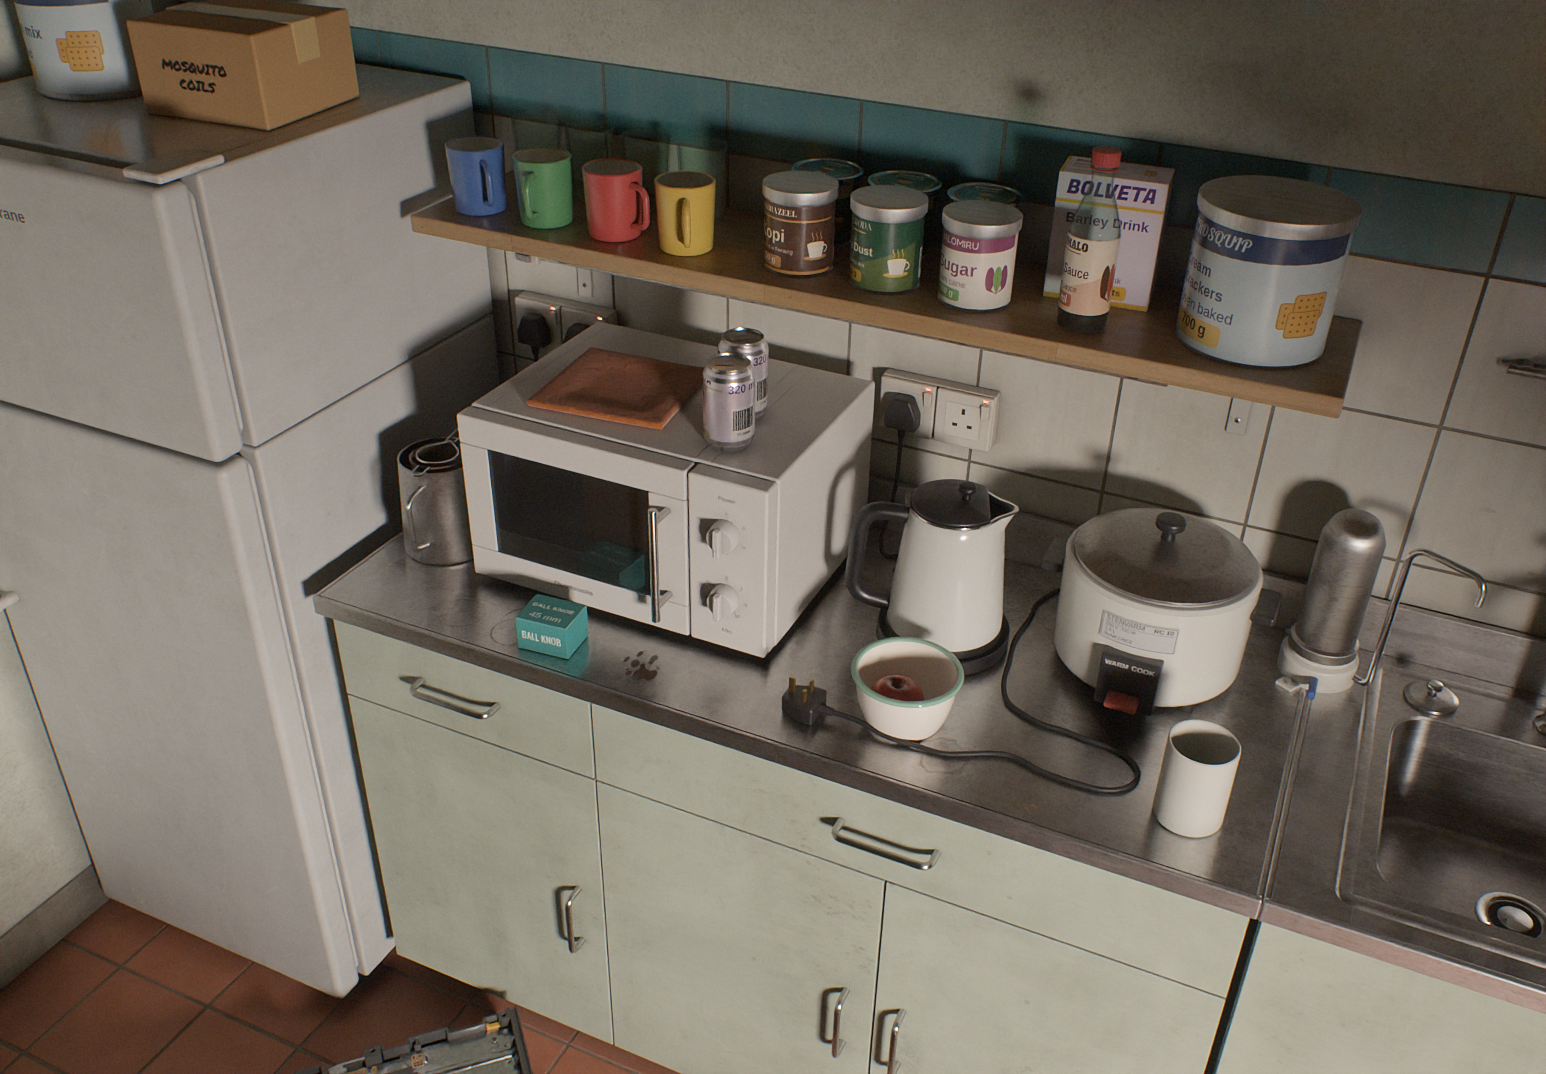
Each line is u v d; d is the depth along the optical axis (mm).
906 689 1652
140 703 2088
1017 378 1892
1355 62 1530
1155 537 1707
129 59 1841
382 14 2035
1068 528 1954
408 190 1937
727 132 1895
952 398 1911
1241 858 1508
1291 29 1540
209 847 2216
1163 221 1612
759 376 1749
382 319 1954
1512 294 1578
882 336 1948
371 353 1950
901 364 1957
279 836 2108
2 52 1931
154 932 2451
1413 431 1701
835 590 1936
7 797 2251
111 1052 2235
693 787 1782
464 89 1997
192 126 1754
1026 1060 1770
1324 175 1600
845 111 1807
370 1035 2279
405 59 2057
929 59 1727
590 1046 2275
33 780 2291
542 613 1777
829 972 1850
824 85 1802
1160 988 1610
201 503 1784
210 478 1751
